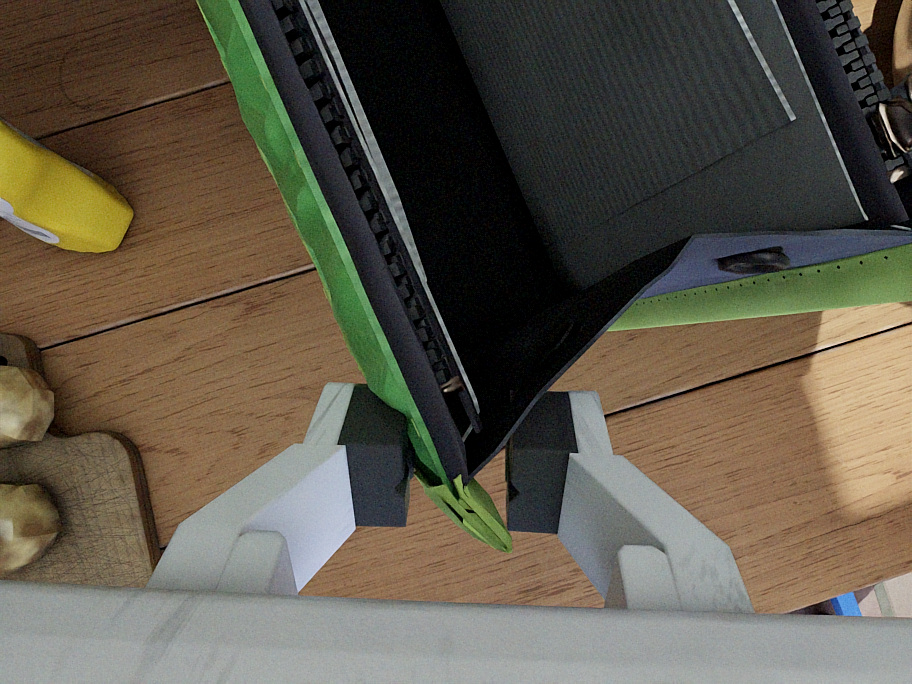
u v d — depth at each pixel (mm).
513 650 54
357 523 99
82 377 418
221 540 73
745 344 413
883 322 414
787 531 397
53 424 409
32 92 447
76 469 394
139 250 429
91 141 441
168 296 425
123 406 415
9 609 57
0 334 408
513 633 56
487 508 81
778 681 52
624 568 70
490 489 404
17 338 407
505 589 395
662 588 68
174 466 409
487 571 397
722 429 406
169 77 447
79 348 421
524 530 98
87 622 56
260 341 419
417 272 89
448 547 399
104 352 420
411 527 401
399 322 78
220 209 432
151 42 451
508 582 396
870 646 55
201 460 409
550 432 92
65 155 440
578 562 94
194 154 438
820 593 391
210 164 437
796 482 401
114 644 54
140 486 398
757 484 401
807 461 402
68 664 52
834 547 395
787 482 401
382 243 78
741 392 409
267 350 418
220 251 428
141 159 438
